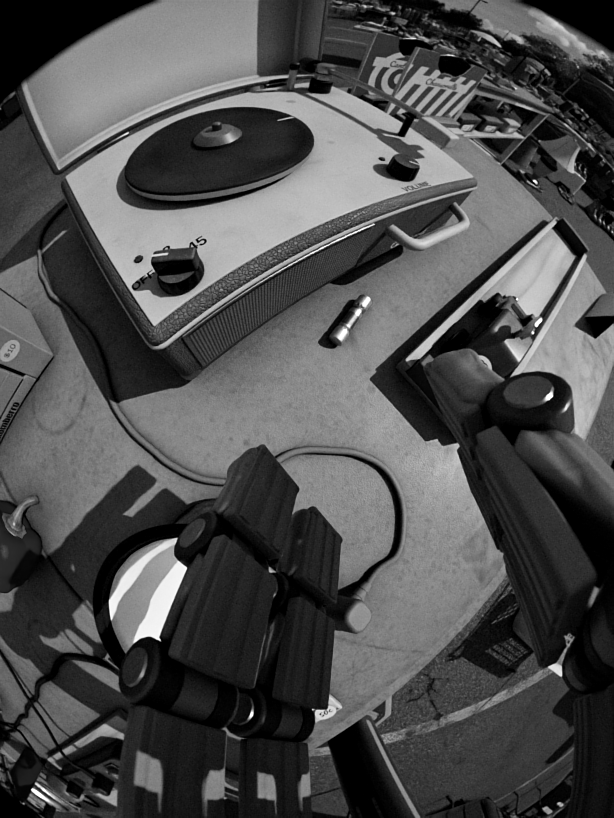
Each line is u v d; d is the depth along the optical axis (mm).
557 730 1315
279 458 226
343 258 201
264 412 231
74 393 194
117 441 203
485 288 262
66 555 183
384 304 258
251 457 80
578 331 330
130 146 121
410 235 243
